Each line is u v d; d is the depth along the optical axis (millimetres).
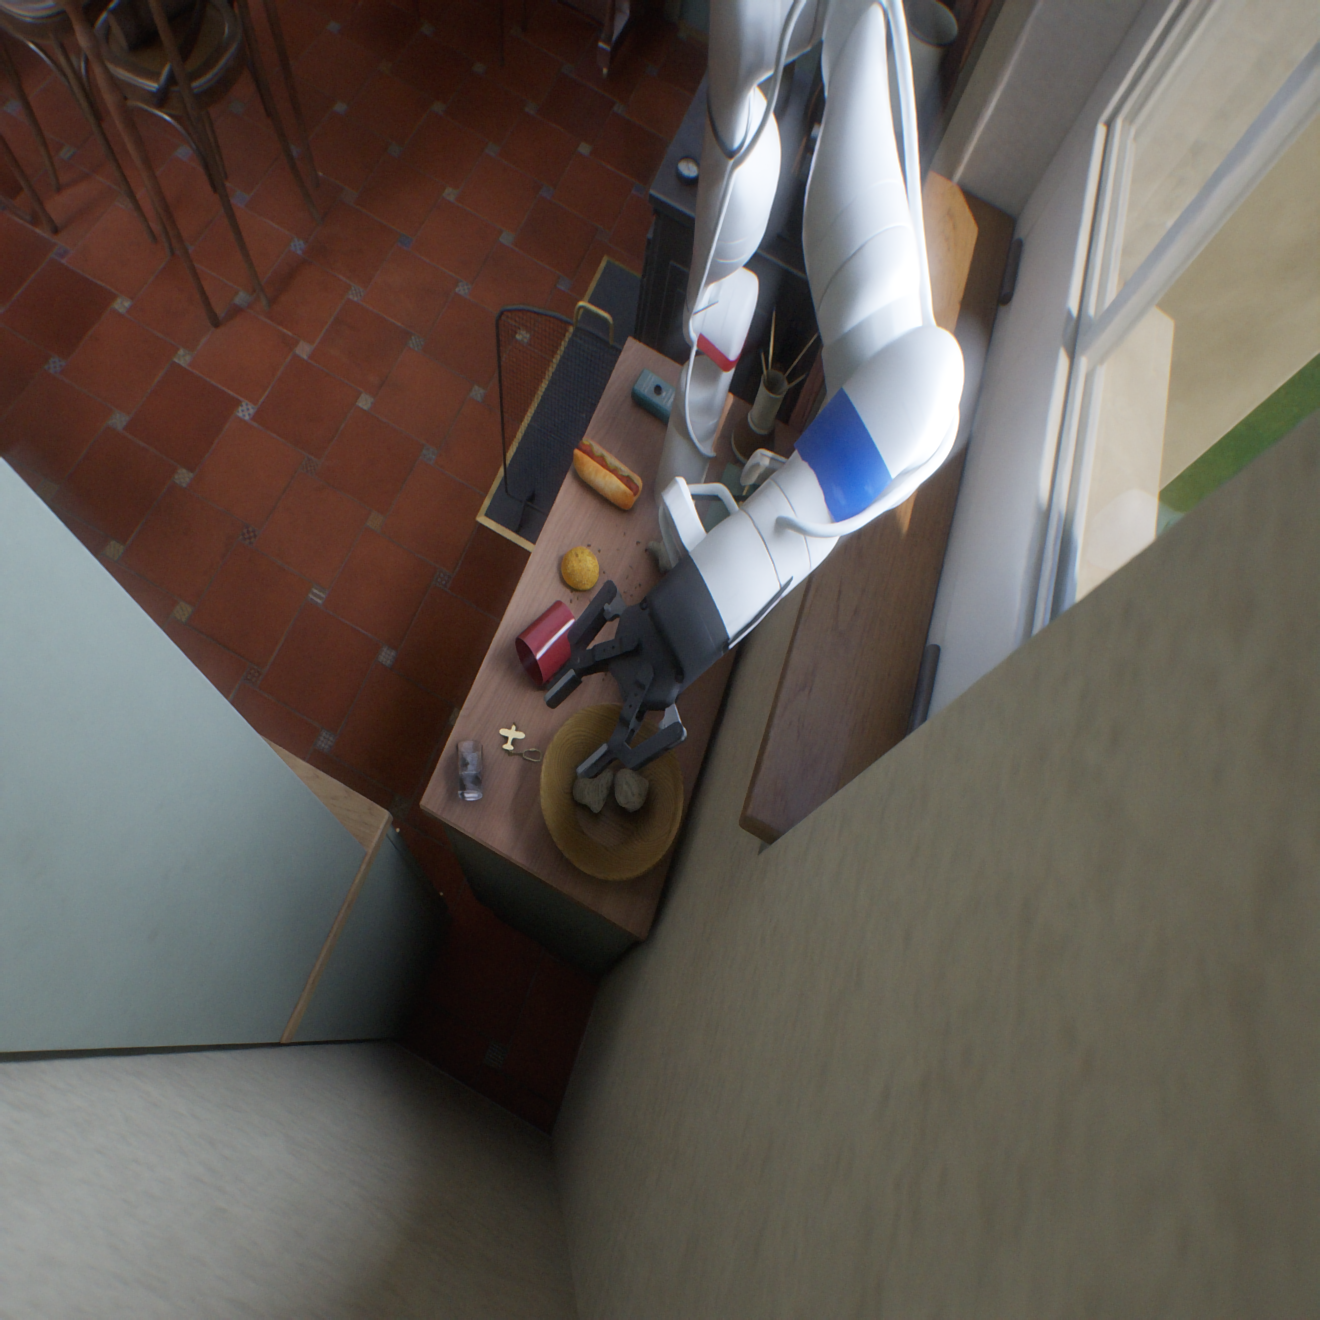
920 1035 199
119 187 2100
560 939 1383
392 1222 507
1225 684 135
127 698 379
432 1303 420
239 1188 419
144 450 1860
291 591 1802
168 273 2035
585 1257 599
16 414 1839
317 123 2286
